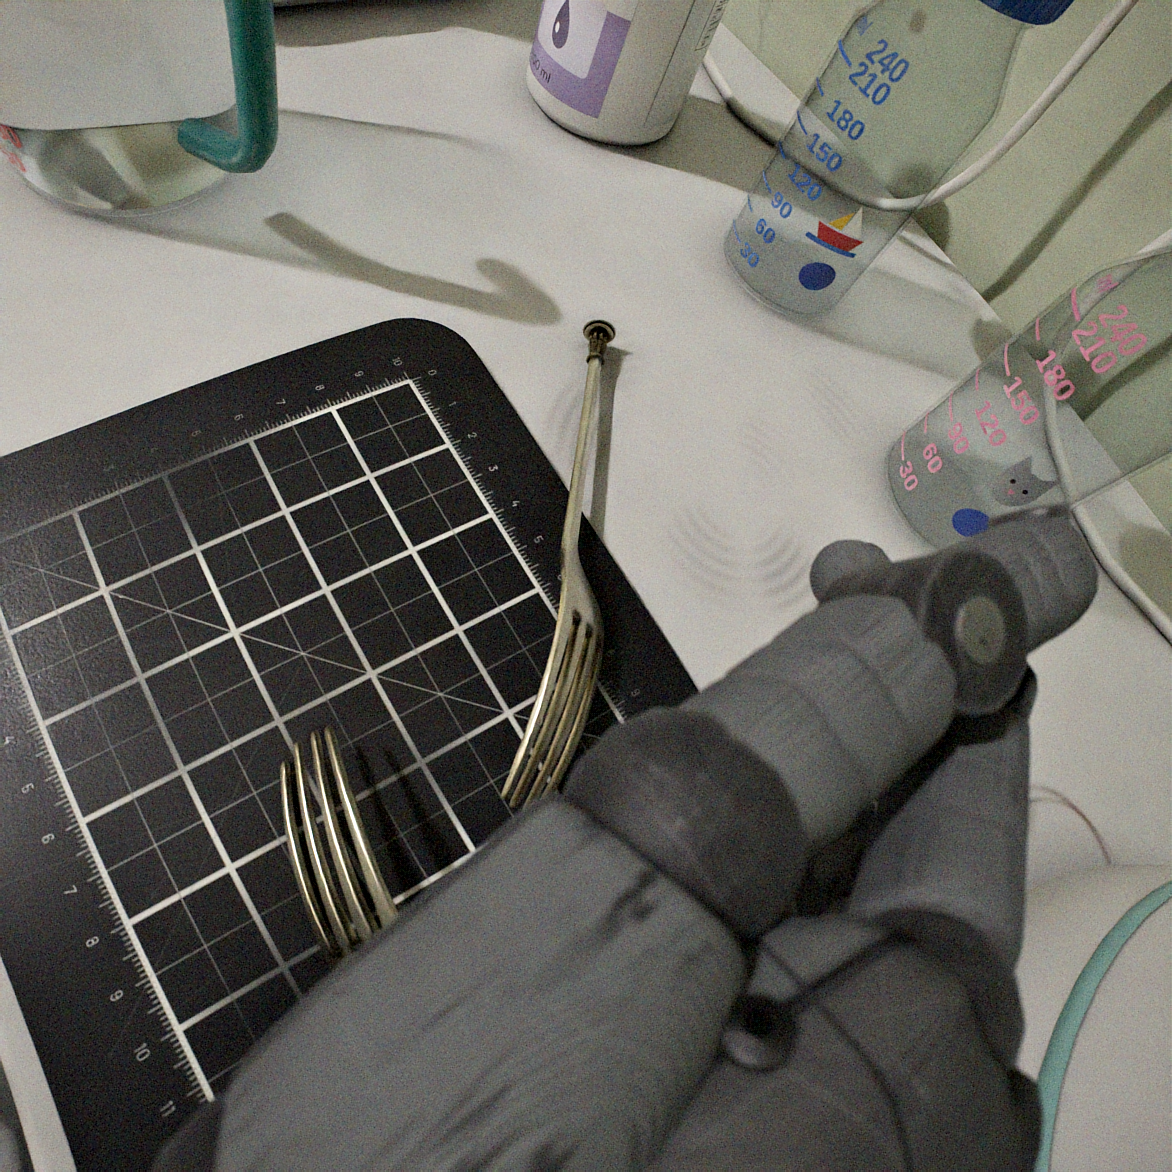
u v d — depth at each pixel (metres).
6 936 0.131
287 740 0.163
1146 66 0.251
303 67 0.261
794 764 0.056
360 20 0.283
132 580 0.166
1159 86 0.250
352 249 0.228
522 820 0.057
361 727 0.168
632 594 0.202
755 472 0.235
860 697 0.059
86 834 0.142
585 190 0.271
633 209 0.274
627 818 0.053
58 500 0.168
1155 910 0.148
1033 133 0.287
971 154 0.312
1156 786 0.235
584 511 0.212
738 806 0.052
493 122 0.275
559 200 0.264
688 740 0.056
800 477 0.240
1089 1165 0.115
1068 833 0.216
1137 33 0.250
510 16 0.314
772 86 0.353
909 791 0.072
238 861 0.149
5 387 0.178
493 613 0.189
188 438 0.184
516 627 0.189
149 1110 0.127
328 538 0.184
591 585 0.199
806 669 0.060
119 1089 0.127
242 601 0.172
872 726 0.058
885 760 0.059
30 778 0.143
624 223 0.269
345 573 0.182
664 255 0.267
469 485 0.201
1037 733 0.228
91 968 0.133
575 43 0.248
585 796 0.057
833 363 0.269
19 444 0.174
